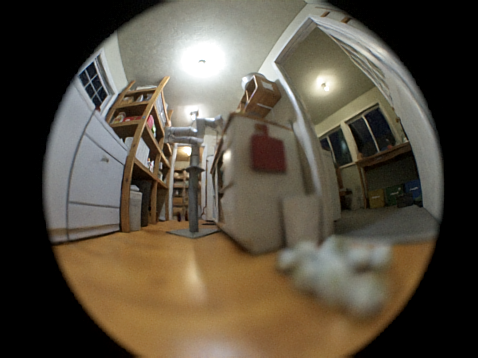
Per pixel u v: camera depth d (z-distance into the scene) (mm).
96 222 406
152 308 129
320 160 721
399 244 163
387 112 851
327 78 1282
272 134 796
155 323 87
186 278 318
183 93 1708
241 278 346
